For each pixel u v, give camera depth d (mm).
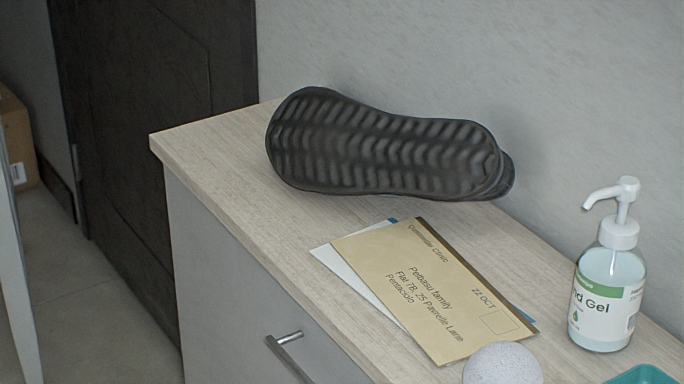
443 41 1217
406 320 1042
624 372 947
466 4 1159
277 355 1134
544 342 1019
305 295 1087
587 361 997
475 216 1191
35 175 3078
